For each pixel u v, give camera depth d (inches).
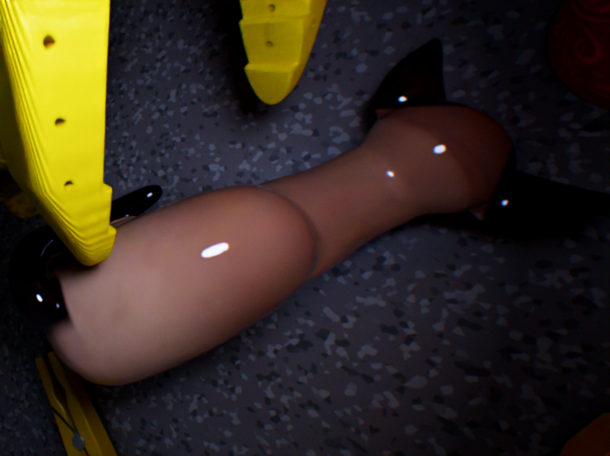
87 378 3.30
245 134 5.04
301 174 3.55
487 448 3.56
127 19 6.25
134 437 5.59
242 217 2.68
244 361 4.82
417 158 2.90
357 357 4.17
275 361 4.62
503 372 3.54
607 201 2.55
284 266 2.63
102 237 2.44
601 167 3.31
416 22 4.11
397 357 3.98
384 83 3.32
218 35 5.35
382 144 3.14
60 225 2.22
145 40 6.02
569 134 3.43
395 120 3.09
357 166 3.25
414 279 3.95
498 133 2.67
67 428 5.79
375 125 3.31
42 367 6.17
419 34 4.09
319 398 4.34
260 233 2.61
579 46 3.08
